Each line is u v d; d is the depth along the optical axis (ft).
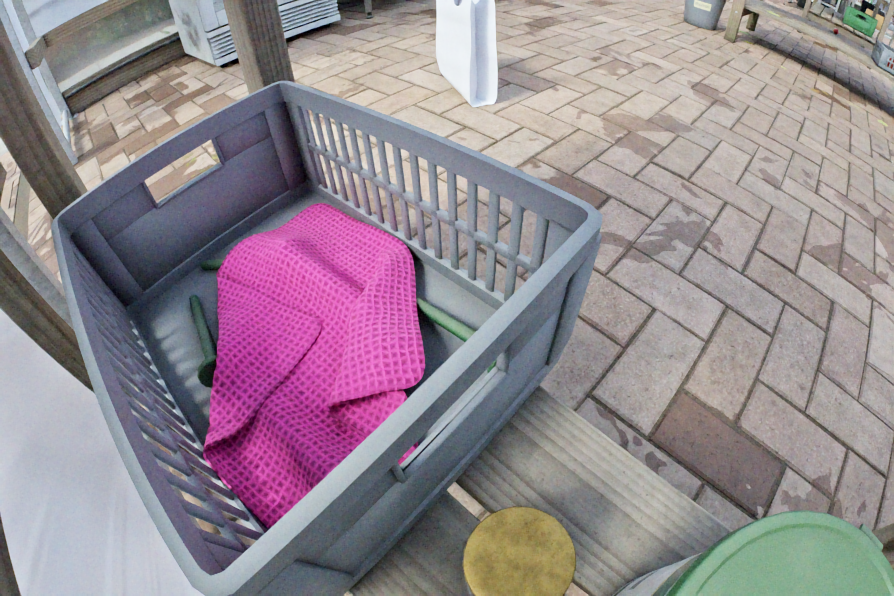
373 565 0.886
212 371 1.129
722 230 2.704
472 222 1.167
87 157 3.935
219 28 4.714
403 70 4.505
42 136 0.899
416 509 0.919
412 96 4.020
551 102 3.897
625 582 0.859
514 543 0.683
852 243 2.649
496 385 0.827
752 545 0.476
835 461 1.611
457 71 3.708
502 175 0.964
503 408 1.038
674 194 2.961
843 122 4.276
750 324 2.191
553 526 0.699
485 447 1.109
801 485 1.567
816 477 1.579
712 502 1.591
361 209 1.590
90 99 5.241
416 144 1.104
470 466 1.076
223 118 1.288
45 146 0.924
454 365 0.636
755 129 3.781
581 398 1.968
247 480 0.993
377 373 1.087
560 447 1.100
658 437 1.811
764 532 0.480
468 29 3.257
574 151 3.310
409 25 5.804
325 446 1.011
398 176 1.271
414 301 1.314
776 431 1.766
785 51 6.352
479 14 3.264
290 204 1.734
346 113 1.230
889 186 3.295
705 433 1.803
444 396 0.628
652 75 4.524
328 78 4.483
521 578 0.642
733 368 2.019
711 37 6.141
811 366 1.981
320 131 1.427
